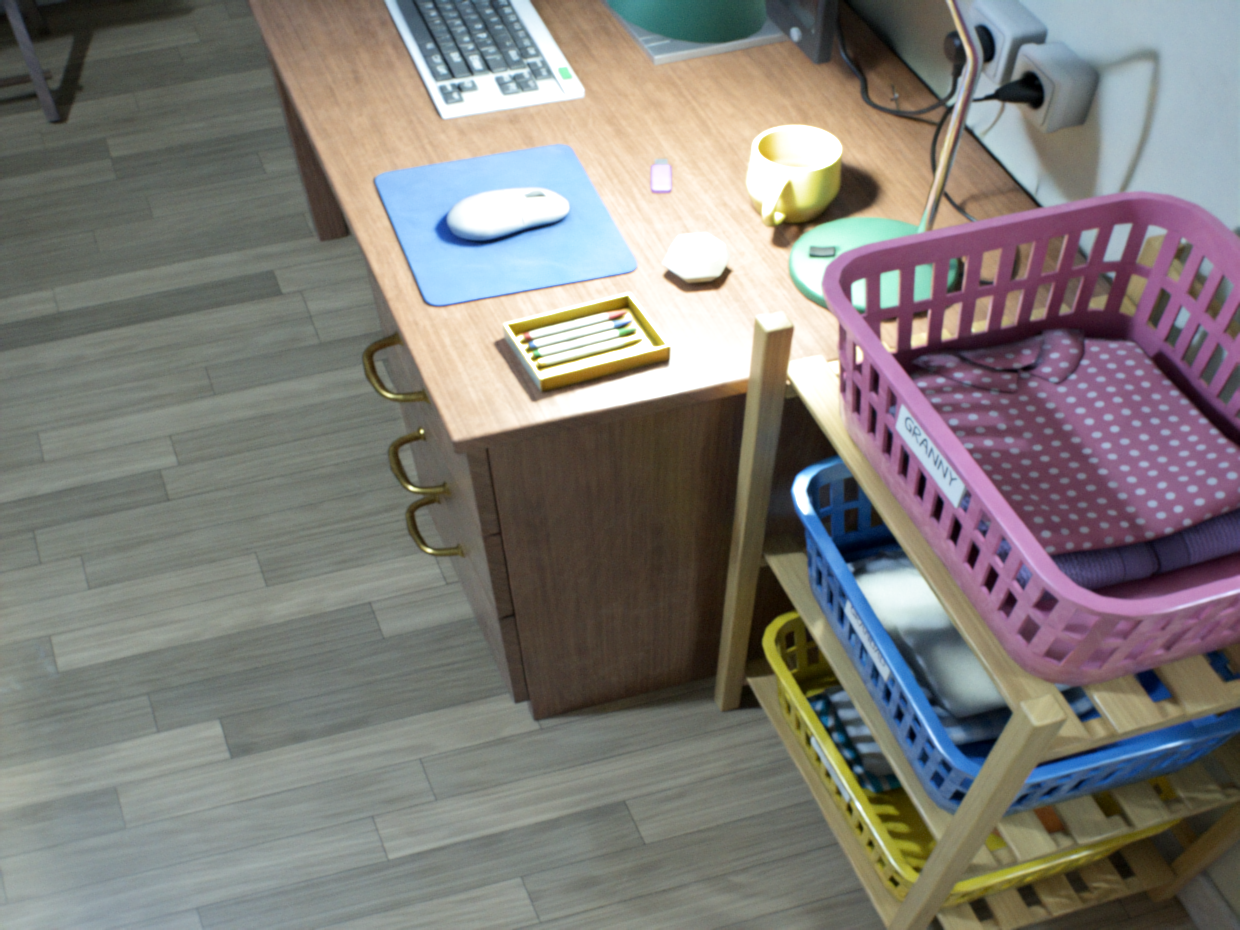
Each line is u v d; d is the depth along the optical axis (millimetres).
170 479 2208
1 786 1888
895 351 1270
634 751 1918
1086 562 1128
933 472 1083
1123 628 1137
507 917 1777
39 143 2716
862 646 1427
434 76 1643
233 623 2046
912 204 1519
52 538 2140
